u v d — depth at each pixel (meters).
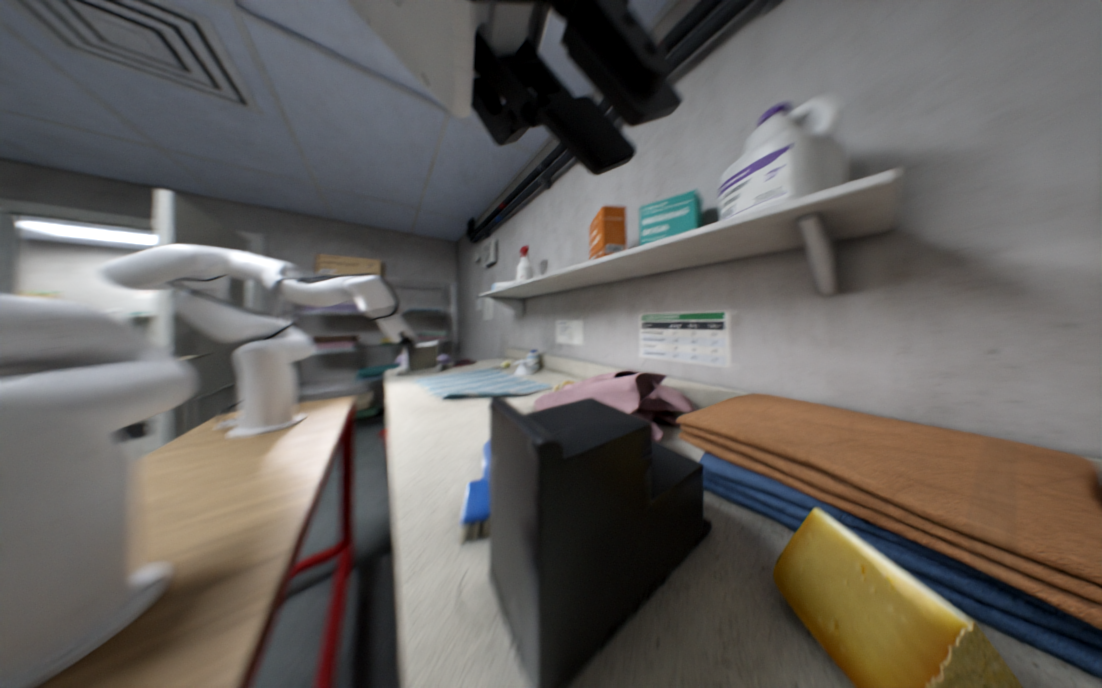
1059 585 0.164
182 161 1.458
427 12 0.087
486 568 0.246
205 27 0.796
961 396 0.378
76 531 0.208
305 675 0.638
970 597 0.204
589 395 0.557
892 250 0.429
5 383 0.191
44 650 0.195
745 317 0.602
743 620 0.202
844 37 0.473
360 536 1.053
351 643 0.701
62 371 0.224
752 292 0.591
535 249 1.430
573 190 1.146
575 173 1.134
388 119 1.169
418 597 0.221
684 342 0.723
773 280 0.559
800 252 0.523
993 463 0.248
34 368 0.247
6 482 0.185
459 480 0.384
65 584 0.203
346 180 1.664
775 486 0.298
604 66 0.079
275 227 2.051
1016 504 0.201
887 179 0.275
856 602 0.177
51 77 0.959
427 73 0.109
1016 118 0.345
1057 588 0.166
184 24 0.785
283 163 1.483
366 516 1.162
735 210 0.442
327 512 1.189
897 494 0.220
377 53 0.893
